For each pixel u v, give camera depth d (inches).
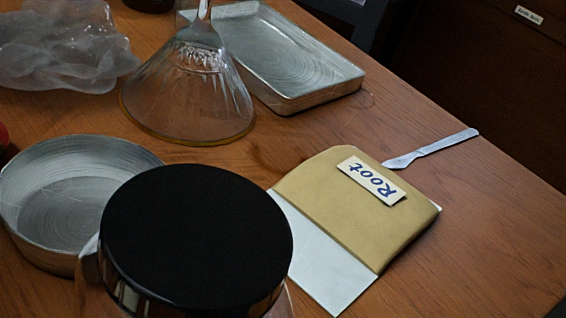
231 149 16.21
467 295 13.98
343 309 12.50
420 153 18.63
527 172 19.60
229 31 22.05
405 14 69.98
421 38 75.11
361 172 15.36
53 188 13.04
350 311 12.61
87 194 13.17
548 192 18.90
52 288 11.11
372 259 13.72
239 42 21.51
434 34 73.40
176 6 22.98
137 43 19.74
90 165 13.56
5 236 11.79
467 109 72.59
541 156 66.58
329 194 14.67
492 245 15.83
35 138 14.44
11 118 14.83
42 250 10.42
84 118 15.61
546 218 17.62
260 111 18.25
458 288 14.10
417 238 15.23
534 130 66.38
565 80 62.08
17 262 11.36
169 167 8.33
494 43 67.33
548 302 14.54
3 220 10.59
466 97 72.24
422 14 73.99
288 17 25.08
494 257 15.43
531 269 15.43
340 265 13.55
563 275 15.58
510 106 67.91
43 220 12.22
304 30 22.27
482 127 71.61
